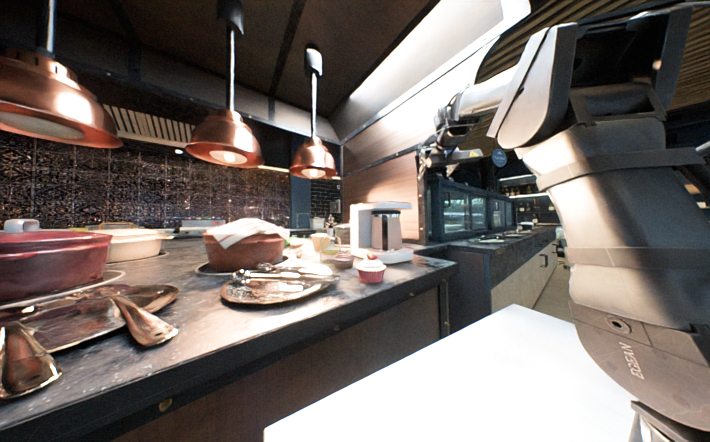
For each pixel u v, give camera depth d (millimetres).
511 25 591
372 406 159
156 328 206
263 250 496
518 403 160
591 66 162
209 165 2261
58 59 716
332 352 288
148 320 217
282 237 536
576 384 178
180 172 2096
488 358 212
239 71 1029
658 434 99
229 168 2388
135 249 605
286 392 243
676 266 100
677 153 117
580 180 136
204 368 173
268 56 937
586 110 137
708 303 92
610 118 132
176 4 708
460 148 2904
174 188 2059
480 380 183
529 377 186
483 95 253
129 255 594
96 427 135
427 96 857
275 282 368
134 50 842
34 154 1538
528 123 163
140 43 854
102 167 1755
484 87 251
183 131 1812
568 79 139
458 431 140
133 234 596
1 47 648
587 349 133
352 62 977
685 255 100
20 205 1491
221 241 441
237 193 2433
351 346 311
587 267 132
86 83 1000
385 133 1093
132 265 532
